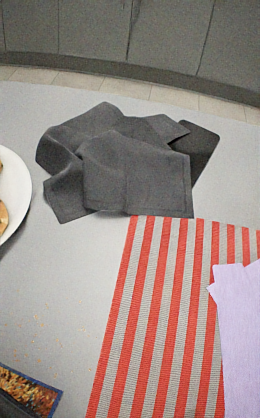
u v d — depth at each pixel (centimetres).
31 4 155.0
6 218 33.9
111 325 29.4
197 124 50.9
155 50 168.9
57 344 28.0
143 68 186.6
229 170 44.8
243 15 139.6
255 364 27.1
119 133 42.7
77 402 24.6
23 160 42.4
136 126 44.2
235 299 31.5
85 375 26.4
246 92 183.8
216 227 37.8
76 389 25.4
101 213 38.1
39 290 31.3
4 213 34.3
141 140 44.6
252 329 29.2
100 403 24.5
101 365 26.8
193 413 24.2
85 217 37.5
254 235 37.5
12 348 27.2
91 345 28.3
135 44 168.1
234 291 32.1
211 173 44.0
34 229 35.8
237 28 146.7
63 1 152.0
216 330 29.8
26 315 29.5
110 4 150.4
